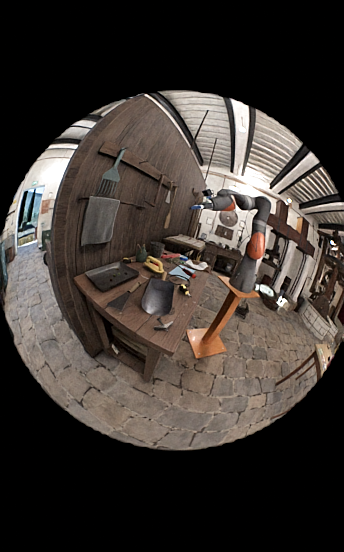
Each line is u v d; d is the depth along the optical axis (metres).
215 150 2.087
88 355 0.657
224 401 0.491
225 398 0.527
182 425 0.239
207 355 1.078
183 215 1.614
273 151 0.812
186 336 1.328
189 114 0.626
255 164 1.949
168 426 0.220
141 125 0.242
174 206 1.250
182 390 0.646
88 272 0.498
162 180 0.724
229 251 3.432
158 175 0.709
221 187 3.367
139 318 0.392
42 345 0.312
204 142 1.852
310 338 1.071
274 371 0.700
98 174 0.330
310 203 1.314
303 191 1.262
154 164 0.624
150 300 0.494
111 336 0.931
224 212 3.616
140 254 0.825
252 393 0.495
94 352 0.685
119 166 0.404
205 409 0.424
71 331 0.769
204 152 2.430
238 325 1.670
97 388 0.390
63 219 0.286
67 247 0.366
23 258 0.881
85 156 0.183
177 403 0.497
